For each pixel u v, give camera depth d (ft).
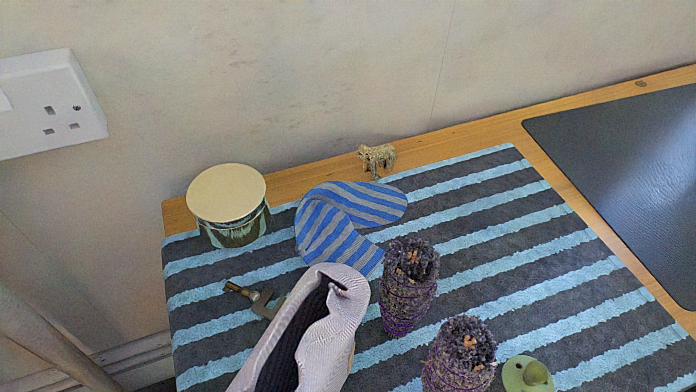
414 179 1.740
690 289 1.444
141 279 2.219
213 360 1.263
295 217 1.495
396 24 1.655
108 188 1.727
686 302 1.413
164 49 1.405
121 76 1.418
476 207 1.651
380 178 1.734
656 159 1.844
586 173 1.785
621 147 1.889
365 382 1.230
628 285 1.443
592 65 2.278
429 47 1.795
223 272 1.454
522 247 1.535
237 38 1.467
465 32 1.806
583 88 2.399
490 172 1.771
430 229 1.581
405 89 1.919
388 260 1.016
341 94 1.808
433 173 1.763
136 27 1.325
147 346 2.641
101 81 1.407
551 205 1.662
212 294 1.400
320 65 1.666
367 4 1.550
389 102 1.941
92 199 1.738
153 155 1.690
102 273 2.079
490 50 1.933
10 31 1.213
